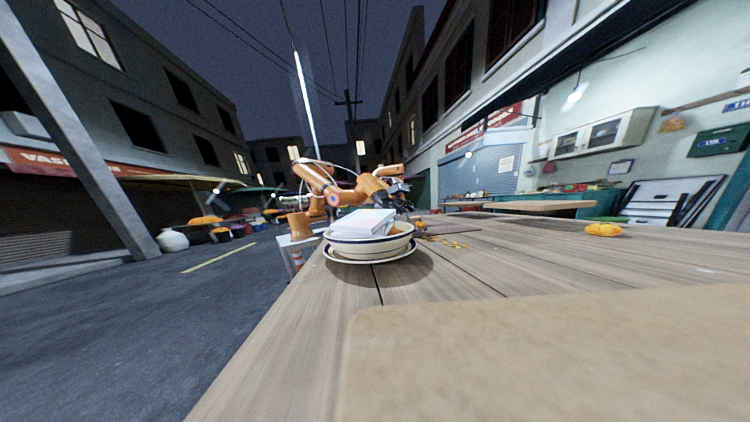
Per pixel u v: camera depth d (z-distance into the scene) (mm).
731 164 1298
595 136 1819
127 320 1040
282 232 4173
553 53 2149
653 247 243
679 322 52
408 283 204
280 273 1569
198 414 89
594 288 163
